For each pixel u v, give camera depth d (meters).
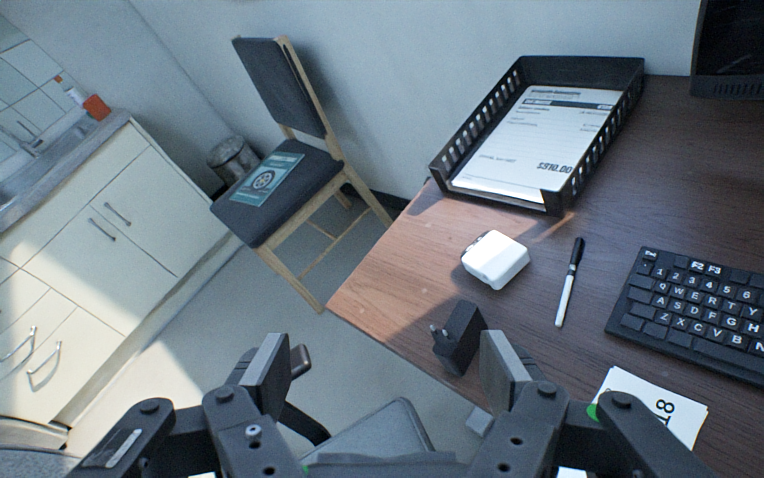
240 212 1.625
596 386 0.499
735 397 0.430
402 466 0.092
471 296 0.652
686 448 0.092
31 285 1.695
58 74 2.000
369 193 1.731
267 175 1.708
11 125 1.936
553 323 0.571
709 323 0.470
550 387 0.116
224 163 2.307
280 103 1.605
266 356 0.140
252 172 1.797
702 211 0.576
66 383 1.883
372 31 1.205
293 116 1.587
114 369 2.088
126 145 1.812
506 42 0.959
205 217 2.143
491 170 0.801
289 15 1.387
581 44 0.847
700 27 0.518
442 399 1.343
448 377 0.585
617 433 0.101
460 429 1.262
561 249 0.638
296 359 0.801
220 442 0.093
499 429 0.094
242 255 2.326
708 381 0.449
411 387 1.413
